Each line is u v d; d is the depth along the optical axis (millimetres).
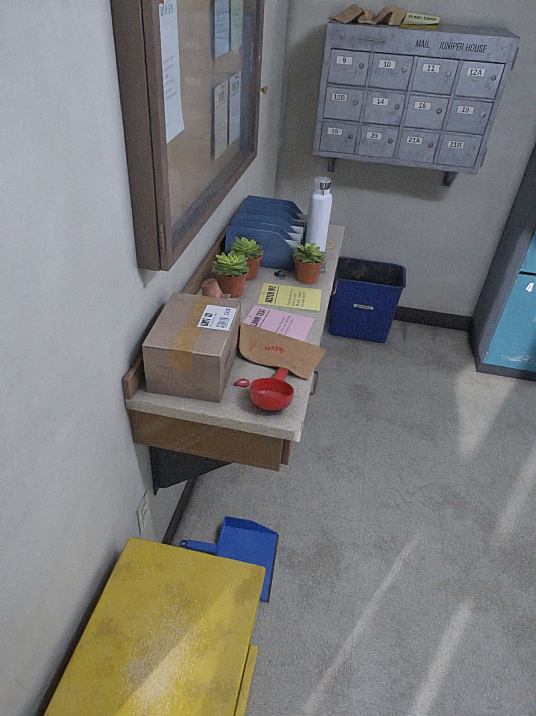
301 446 2296
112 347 1106
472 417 2513
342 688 1542
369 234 2892
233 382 1287
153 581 1222
